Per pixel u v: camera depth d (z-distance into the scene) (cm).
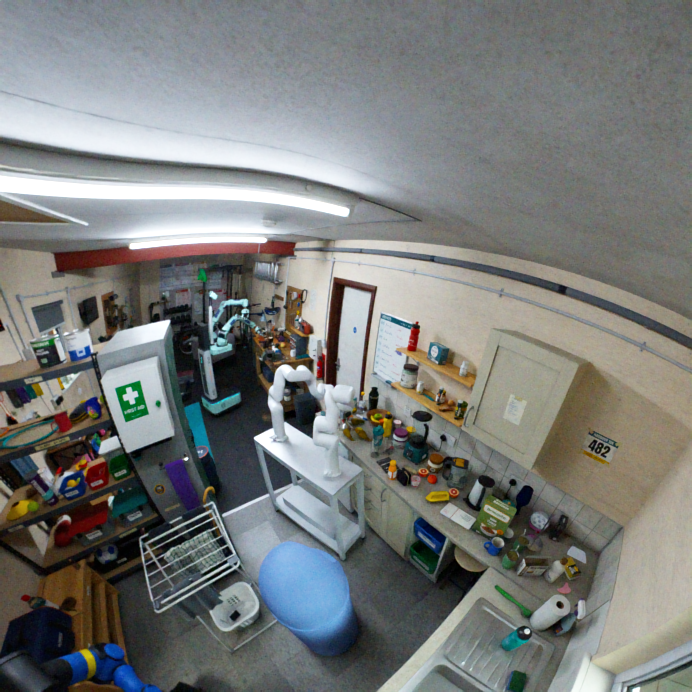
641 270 70.6
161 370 75.4
